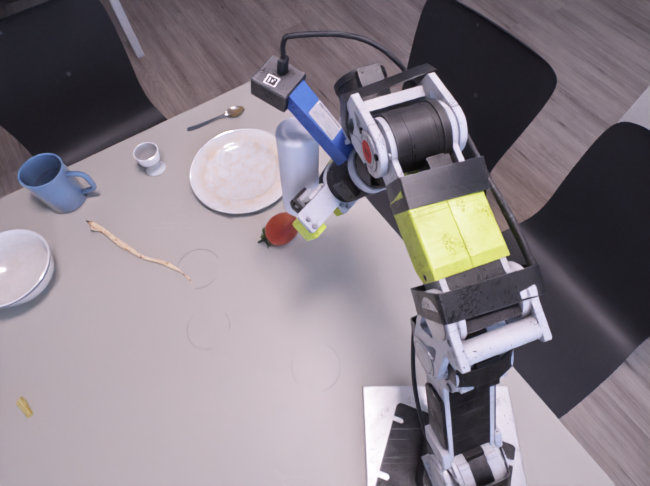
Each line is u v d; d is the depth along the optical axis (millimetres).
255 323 715
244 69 2090
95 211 827
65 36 1097
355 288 742
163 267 768
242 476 609
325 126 432
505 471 453
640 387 1361
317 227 472
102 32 1132
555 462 610
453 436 435
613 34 2160
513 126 1028
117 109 1287
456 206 326
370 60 2104
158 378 676
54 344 705
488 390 416
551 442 623
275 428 638
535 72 930
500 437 458
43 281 703
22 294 738
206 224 808
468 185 327
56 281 759
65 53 1123
